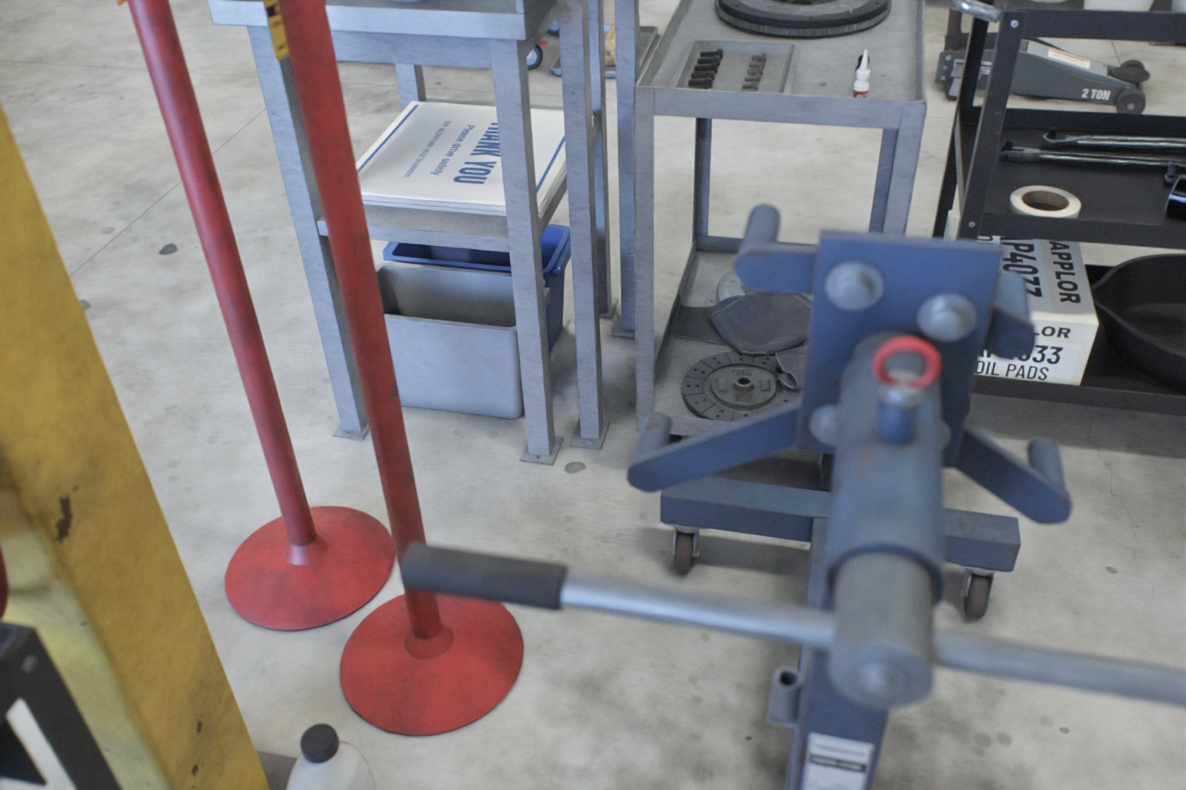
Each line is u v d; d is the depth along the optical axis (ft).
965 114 7.197
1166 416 7.167
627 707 5.501
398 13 5.305
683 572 6.138
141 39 4.371
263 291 8.854
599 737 5.367
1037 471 2.925
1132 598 5.951
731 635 5.843
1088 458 6.867
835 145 10.632
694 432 6.502
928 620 1.994
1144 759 5.171
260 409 5.537
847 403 2.507
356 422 7.282
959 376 2.715
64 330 3.314
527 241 6.060
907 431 2.279
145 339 8.353
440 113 7.338
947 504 6.583
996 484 2.946
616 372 7.785
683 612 2.077
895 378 2.260
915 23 6.152
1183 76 11.616
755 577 6.169
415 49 5.525
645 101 5.269
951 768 5.164
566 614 6.003
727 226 9.429
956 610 5.926
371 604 6.116
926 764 5.185
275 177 10.531
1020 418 7.205
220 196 4.854
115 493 3.650
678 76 5.478
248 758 4.795
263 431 5.632
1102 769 5.136
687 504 5.930
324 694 5.638
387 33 5.387
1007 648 1.965
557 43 13.197
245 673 5.767
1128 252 8.824
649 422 3.400
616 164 10.486
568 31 5.495
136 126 11.632
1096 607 5.910
